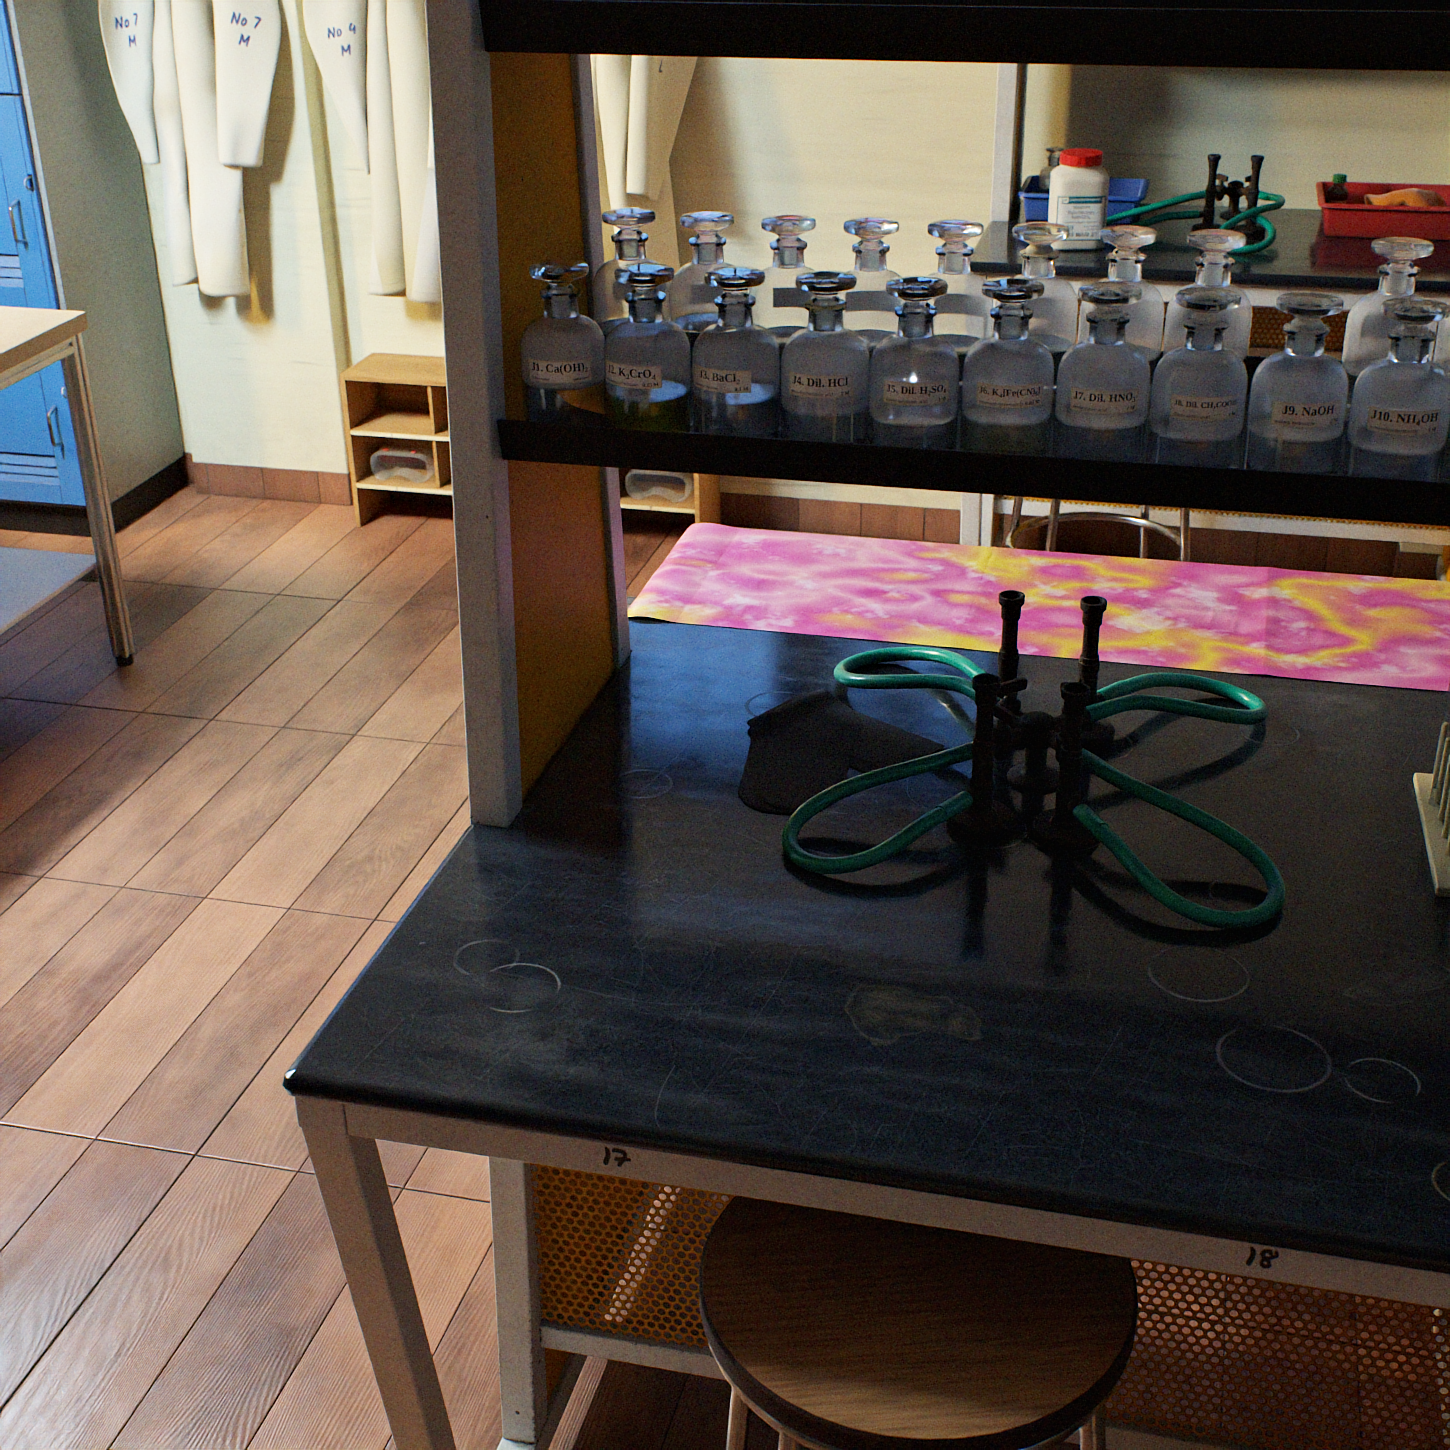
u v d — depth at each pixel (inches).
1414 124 155.54
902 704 79.38
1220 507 61.16
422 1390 68.16
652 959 63.20
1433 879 66.47
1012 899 66.10
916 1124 55.56
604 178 169.26
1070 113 161.50
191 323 187.34
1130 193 159.25
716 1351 56.64
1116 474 61.30
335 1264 96.87
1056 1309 57.27
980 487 62.77
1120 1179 53.35
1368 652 82.97
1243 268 141.21
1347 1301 70.69
